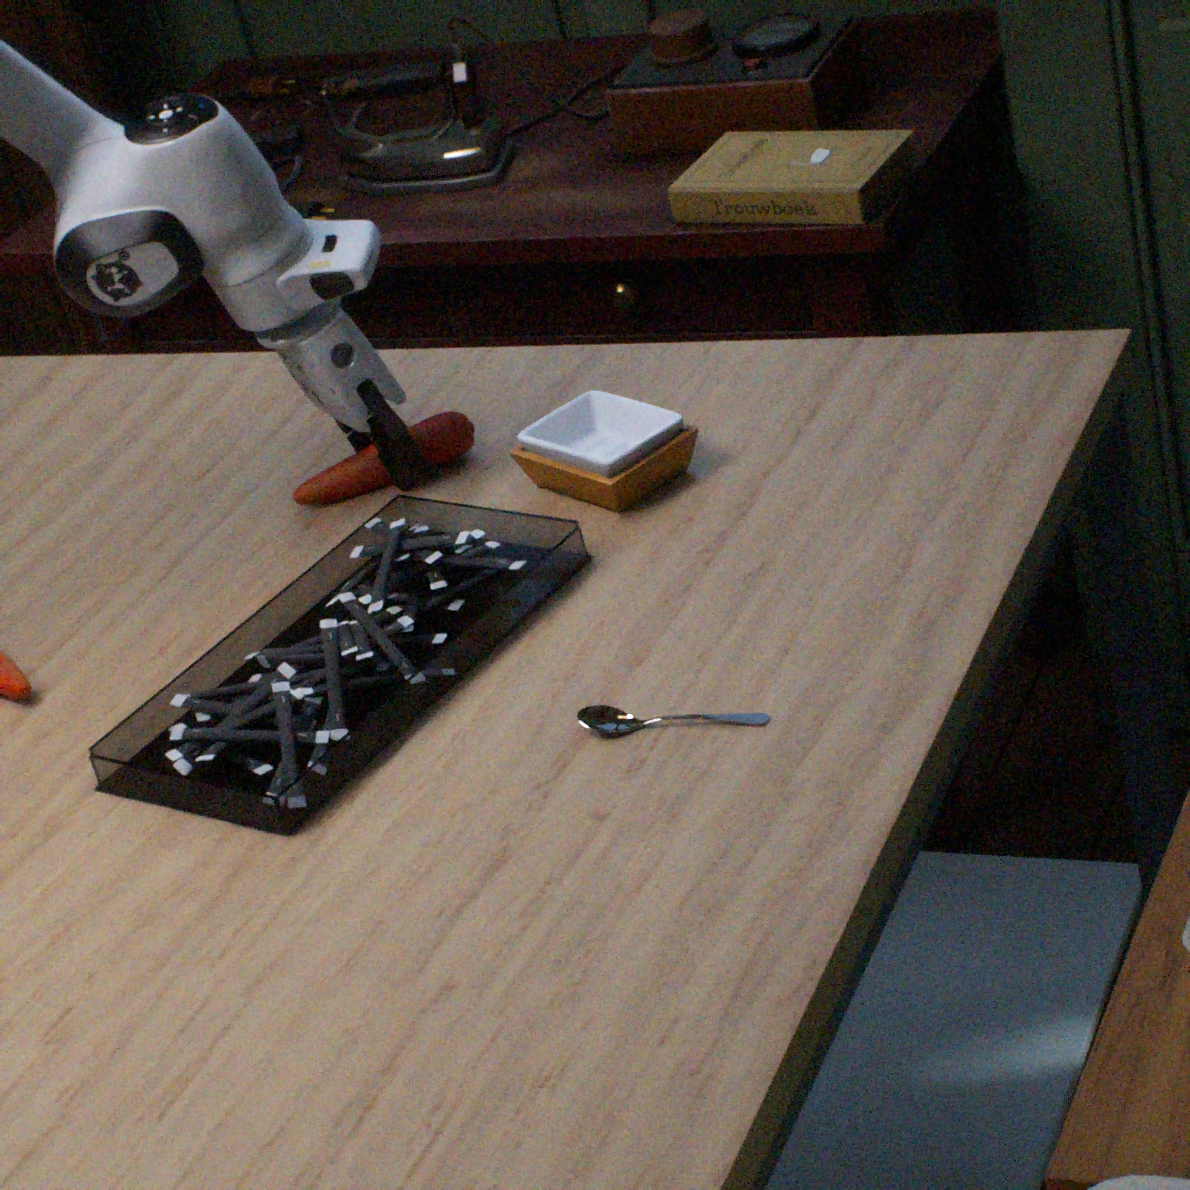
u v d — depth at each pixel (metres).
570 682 1.999
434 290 2.880
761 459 2.223
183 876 1.894
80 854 1.945
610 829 1.833
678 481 2.221
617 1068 1.627
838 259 2.660
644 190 2.761
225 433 2.476
